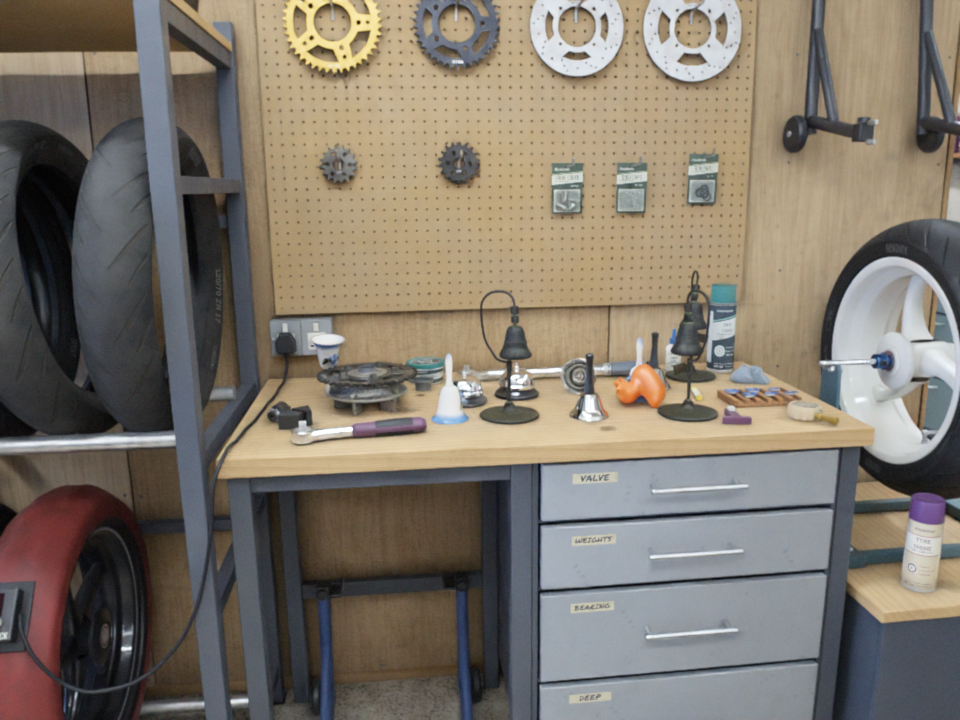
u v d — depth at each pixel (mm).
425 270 1904
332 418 1585
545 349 2000
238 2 1745
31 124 1376
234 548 1413
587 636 1516
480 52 1788
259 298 1891
